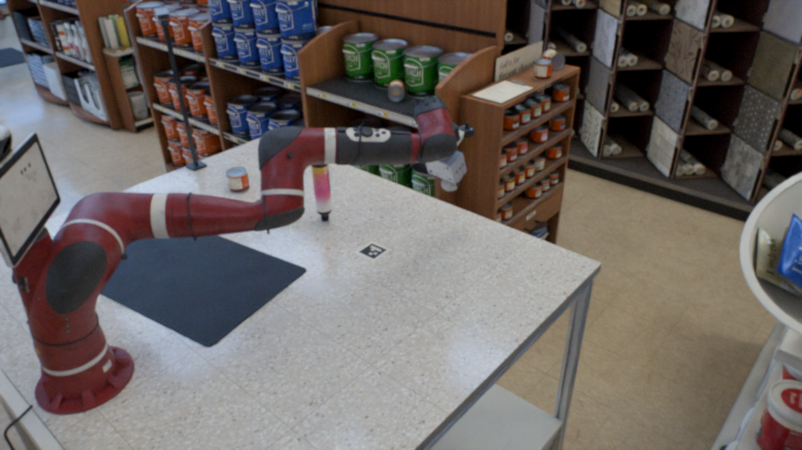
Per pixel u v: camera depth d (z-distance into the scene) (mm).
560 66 2643
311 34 2793
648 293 2992
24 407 1302
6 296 1640
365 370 1376
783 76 3143
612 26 3651
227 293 1627
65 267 1150
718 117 3739
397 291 1627
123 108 4879
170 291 1639
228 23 3108
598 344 2686
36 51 5745
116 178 4219
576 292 1636
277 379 1357
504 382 2502
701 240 3395
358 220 1953
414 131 2998
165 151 4161
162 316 1548
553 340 2715
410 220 1947
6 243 1037
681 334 2731
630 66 3742
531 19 4167
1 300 1625
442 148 1498
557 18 4438
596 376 2521
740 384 2464
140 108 4911
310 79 2824
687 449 2199
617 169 3934
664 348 2655
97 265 1182
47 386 1273
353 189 2139
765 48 3273
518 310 1548
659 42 3754
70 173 4305
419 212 1990
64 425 1254
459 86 2357
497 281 1657
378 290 1632
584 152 4154
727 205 3580
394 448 1191
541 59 2537
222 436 1224
